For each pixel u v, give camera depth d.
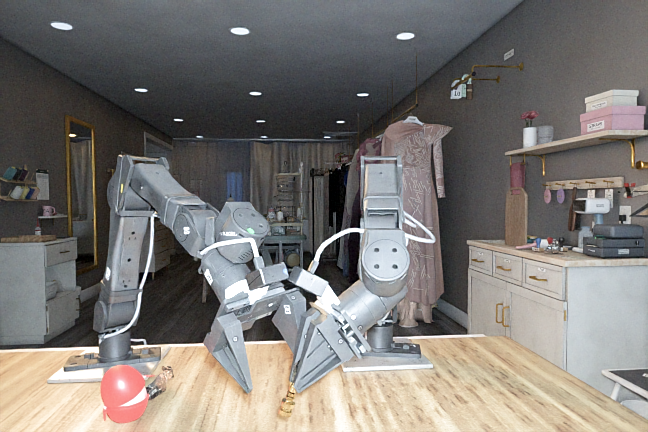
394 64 4.365
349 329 0.603
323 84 5.103
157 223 6.572
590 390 0.842
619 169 2.150
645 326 1.956
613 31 2.181
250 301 0.629
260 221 0.657
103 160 5.667
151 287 5.841
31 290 3.509
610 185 2.188
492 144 3.425
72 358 0.973
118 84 5.065
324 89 5.332
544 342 2.067
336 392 0.838
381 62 4.300
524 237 2.380
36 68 4.113
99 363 0.944
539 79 2.802
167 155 9.311
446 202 4.376
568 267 1.912
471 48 3.782
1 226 3.575
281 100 5.905
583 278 1.919
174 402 0.799
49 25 3.352
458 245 4.091
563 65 2.565
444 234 4.436
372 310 0.613
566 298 1.927
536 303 2.129
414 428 0.705
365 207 0.721
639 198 2.032
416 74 4.715
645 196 1.999
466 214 3.911
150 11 3.125
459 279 4.075
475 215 3.732
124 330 0.946
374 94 5.594
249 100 5.897
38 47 3.842
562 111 2.578
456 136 4.116
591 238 2.009
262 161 9.615
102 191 5.627
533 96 2.869
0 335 3.501
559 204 2.613
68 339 3.646
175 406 0.784
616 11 2.161
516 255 2.287
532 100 2.881
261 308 0.649
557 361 1.962
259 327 3.969
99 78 4.815
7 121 3.666
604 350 1.942
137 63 4.299
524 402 0.794
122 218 0.873
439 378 0.902
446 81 4.350
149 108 6.376
